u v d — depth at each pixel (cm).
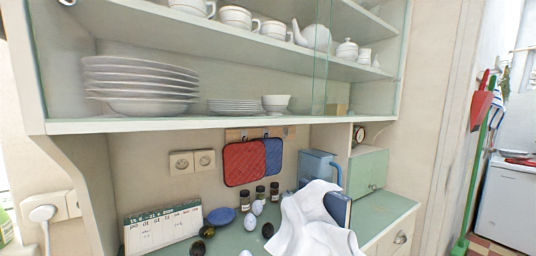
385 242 66.1
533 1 174.2
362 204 78.9
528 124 181.1
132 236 48.5
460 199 123.9
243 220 65.9
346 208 53.1
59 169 45.1
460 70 73.5
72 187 46.9
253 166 71.3
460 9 72.6
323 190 59.3
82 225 49.1
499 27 114.7
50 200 42.7
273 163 78.3
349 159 73.8
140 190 54.1
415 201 82.5
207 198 66.5
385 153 89.9
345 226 55.3
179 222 54.9
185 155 56.6
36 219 40.6
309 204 61.7
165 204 58.6
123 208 52.4
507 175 160.0
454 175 80.6
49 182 44.5
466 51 71.7
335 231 48.2
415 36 86.0
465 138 102.7
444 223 83.3
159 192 57.1
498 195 165.1
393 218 69.1
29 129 23.2
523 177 152.8
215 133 64.7
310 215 60.4
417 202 81.7
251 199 77.9
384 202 81.0
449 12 75.4
